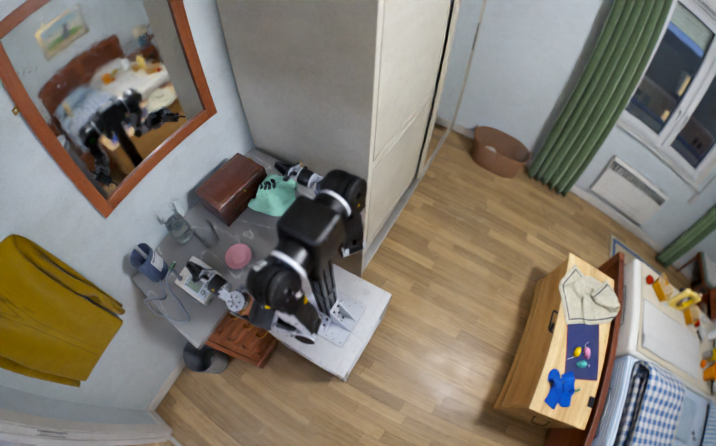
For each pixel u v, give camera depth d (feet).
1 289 1.216
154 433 3.723
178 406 4.623
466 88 7.501
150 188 3.008
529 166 8.127
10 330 1.346
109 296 2.750
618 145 5.587
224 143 3.845
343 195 2.410
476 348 5.409
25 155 1.349
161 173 3.073
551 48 5.092
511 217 7.119
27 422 1.242
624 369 3.271
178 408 4.600
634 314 3.742
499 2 4.969
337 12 1.984
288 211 2.170
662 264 6.120
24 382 1.603
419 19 2.895
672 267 6.115
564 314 4.169
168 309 2.978
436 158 8.169
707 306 4.111
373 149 3.702
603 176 6.318
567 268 4.648
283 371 5.203
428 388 5.028
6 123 1.036
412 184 7.194
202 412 4.623
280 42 2.522
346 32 2.116
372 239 6.182
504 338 5.484
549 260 6.438
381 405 4.877
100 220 2.473
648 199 5.576
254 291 2.016
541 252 6.563
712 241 4.355
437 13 3.286
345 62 2.385
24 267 1.471
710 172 3.536
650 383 2.572
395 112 3.768
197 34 2.483
